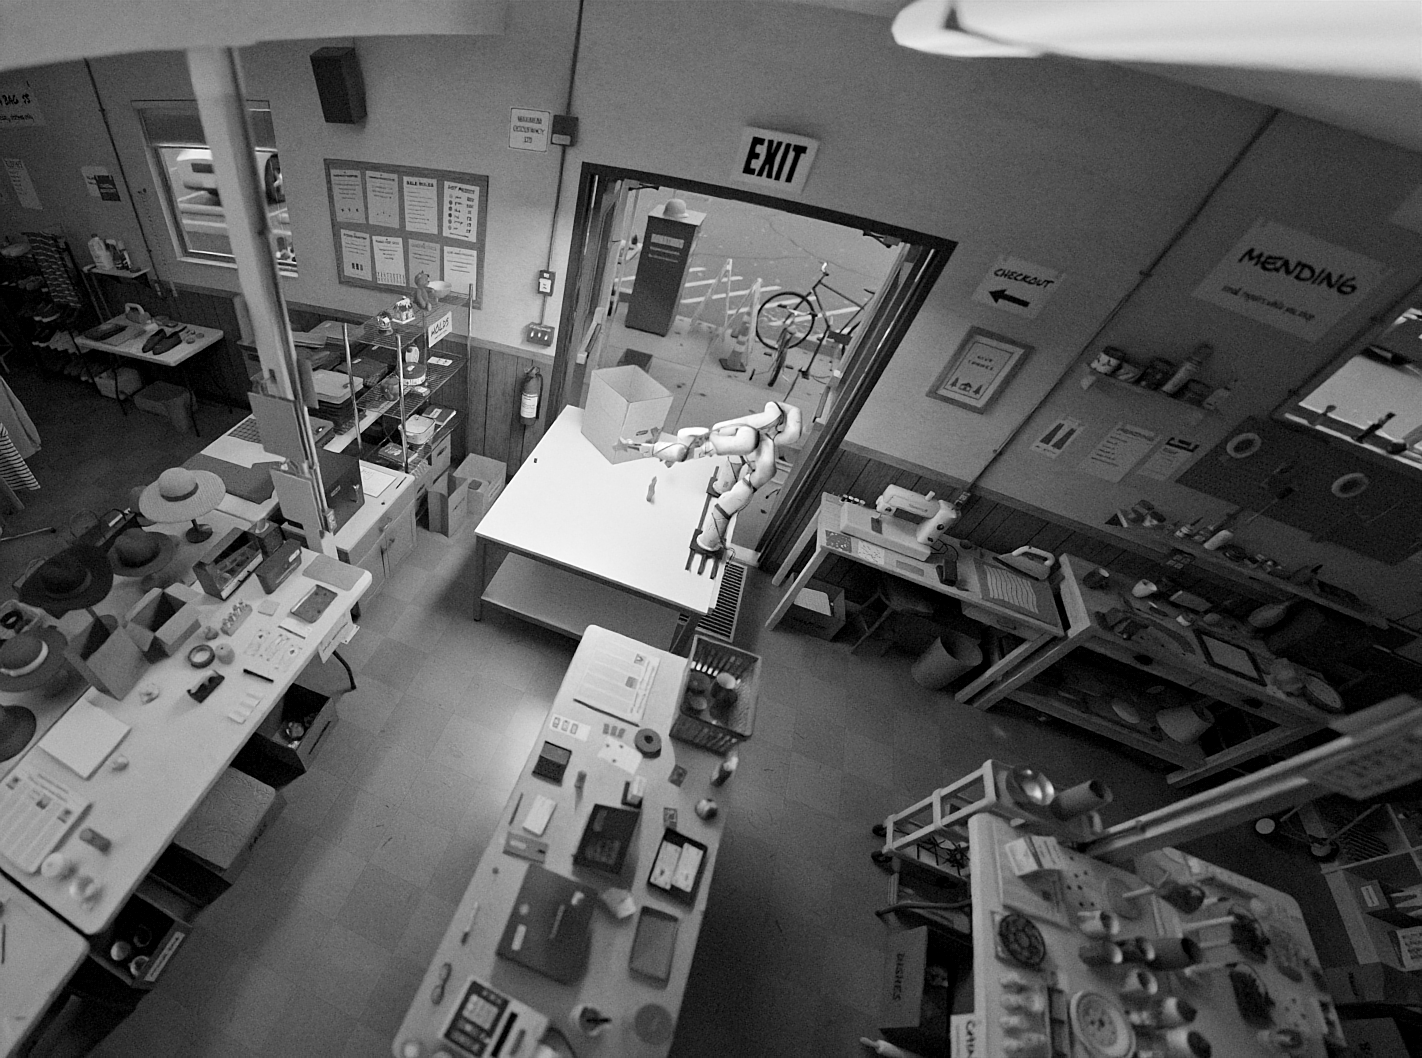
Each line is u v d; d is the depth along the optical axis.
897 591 2.967
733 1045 2.093
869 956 2.295
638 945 1.661
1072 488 2.483
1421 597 1.980
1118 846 1.811
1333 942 2.262
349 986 2.197
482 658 3.216
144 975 2.044
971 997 2.050
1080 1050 1.457
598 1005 1.561
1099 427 2.246
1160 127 1.511
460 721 2.966
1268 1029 1.459
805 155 2.031
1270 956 1.599
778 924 2.381
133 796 1.886
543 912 1.633
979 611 2.675
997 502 2.713
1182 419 2.060
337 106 2.501
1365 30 0.183
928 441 2.672
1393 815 2.252
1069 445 2.361
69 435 4.534
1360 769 1.181
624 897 1.725
